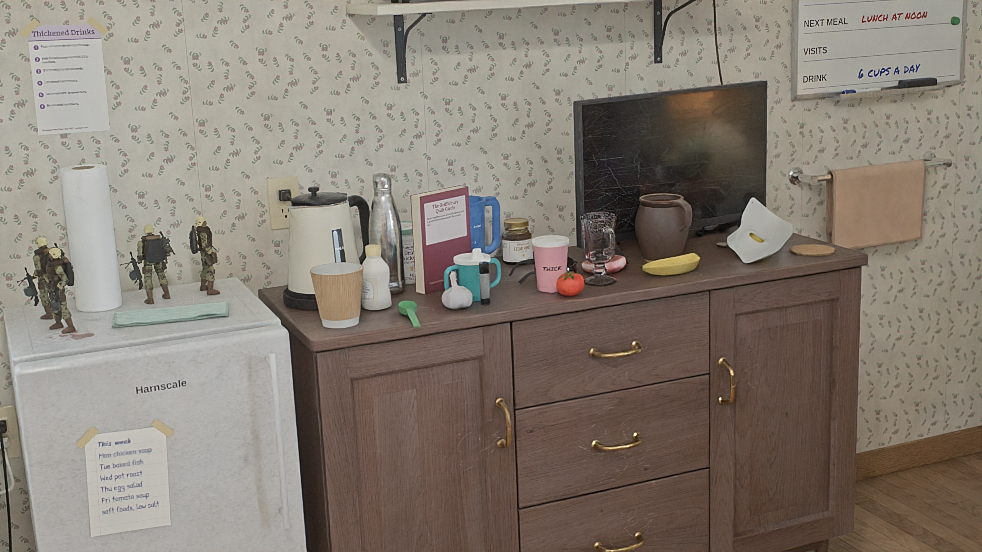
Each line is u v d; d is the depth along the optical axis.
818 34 3.226
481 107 2.916
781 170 3.279
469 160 2.931
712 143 2.997
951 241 3.555
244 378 2.303
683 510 2.805
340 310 2.424
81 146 2.589
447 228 2.680
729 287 2.732
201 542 2.335
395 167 2.864
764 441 2.856
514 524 2.640
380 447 2.484
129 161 2.632
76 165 2.487
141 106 2.619
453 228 2.692
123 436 2.237
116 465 2.243
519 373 2.571
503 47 2.907
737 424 2.824
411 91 2.842
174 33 2.615
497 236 2.867
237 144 2.713
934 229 3.522
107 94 2.588
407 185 2.884
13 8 2.486
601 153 2.835
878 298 3.494
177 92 2.642
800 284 2.804
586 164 2.819
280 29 2.699
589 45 2.991
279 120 2.738
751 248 2.865
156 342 2.291
